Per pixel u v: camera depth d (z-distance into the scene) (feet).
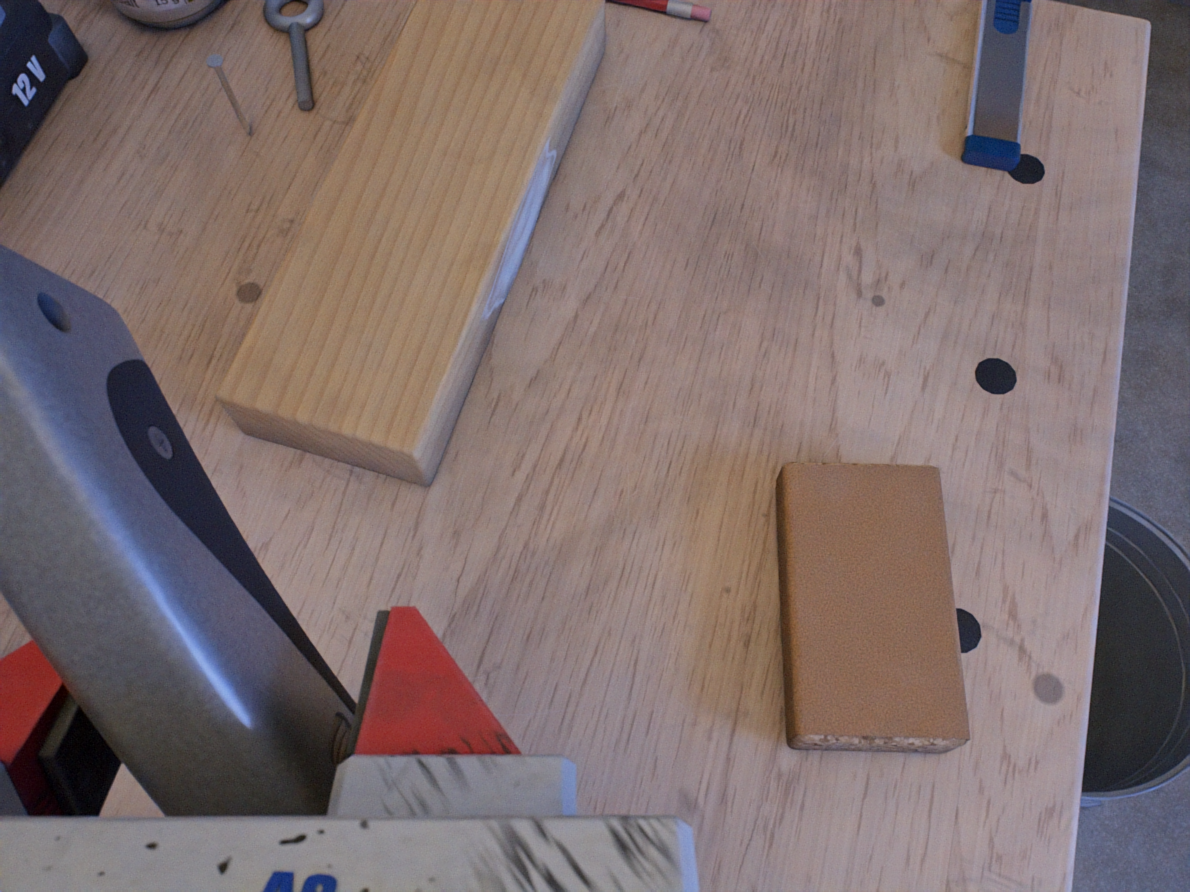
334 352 1.375
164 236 1.606
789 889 1.213
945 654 1.229
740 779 1.265
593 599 1.360
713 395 1.480
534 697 1.309
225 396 1.351
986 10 1.734
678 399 1.478
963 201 1.613
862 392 1.479
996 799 1.251
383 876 0.281
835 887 1.214
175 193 1.640
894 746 1.215
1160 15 5.696
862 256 1.574
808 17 1.776
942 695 1.209
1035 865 1.220
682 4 1.758
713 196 1.623
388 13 1.792
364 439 1.325
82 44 1.773
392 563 1.384
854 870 1.221
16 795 0.373
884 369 1.494
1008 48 1.698
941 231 1.591
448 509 1.414
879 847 1.231
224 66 1.748
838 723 1.198
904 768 1.267
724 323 1.529
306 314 1.400
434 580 1.373
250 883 0.278
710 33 1.763
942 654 1.229
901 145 1.660
